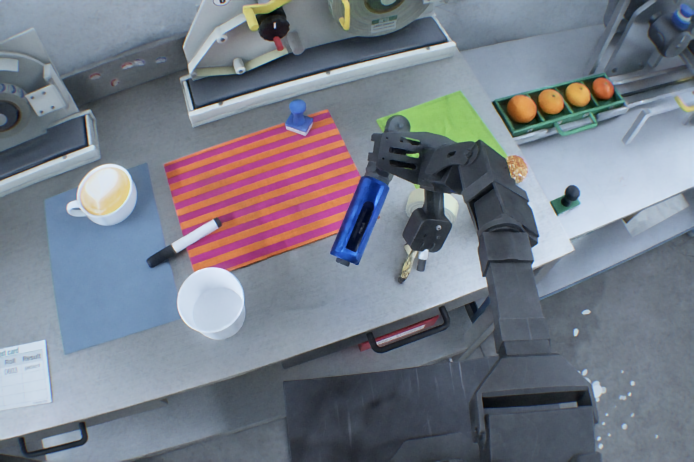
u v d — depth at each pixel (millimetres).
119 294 855
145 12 924
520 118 1091
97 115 1008
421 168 684
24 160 918
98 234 900
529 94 1141
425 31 1039
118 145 977
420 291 862
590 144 1150
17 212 919
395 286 865
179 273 873
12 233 901
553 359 430
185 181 939
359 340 1009
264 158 957
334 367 1447
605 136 1161
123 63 972
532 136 1108
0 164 915
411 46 1022
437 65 1055
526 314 466
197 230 880
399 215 917
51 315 839
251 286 865
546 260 883
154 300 852
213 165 952
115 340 824
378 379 844
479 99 1021
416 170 686
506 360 431
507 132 989
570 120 1128
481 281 868
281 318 843
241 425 1379
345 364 1450
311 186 934
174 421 1379
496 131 990
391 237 900
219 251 884
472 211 561
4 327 827
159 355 816
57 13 839
